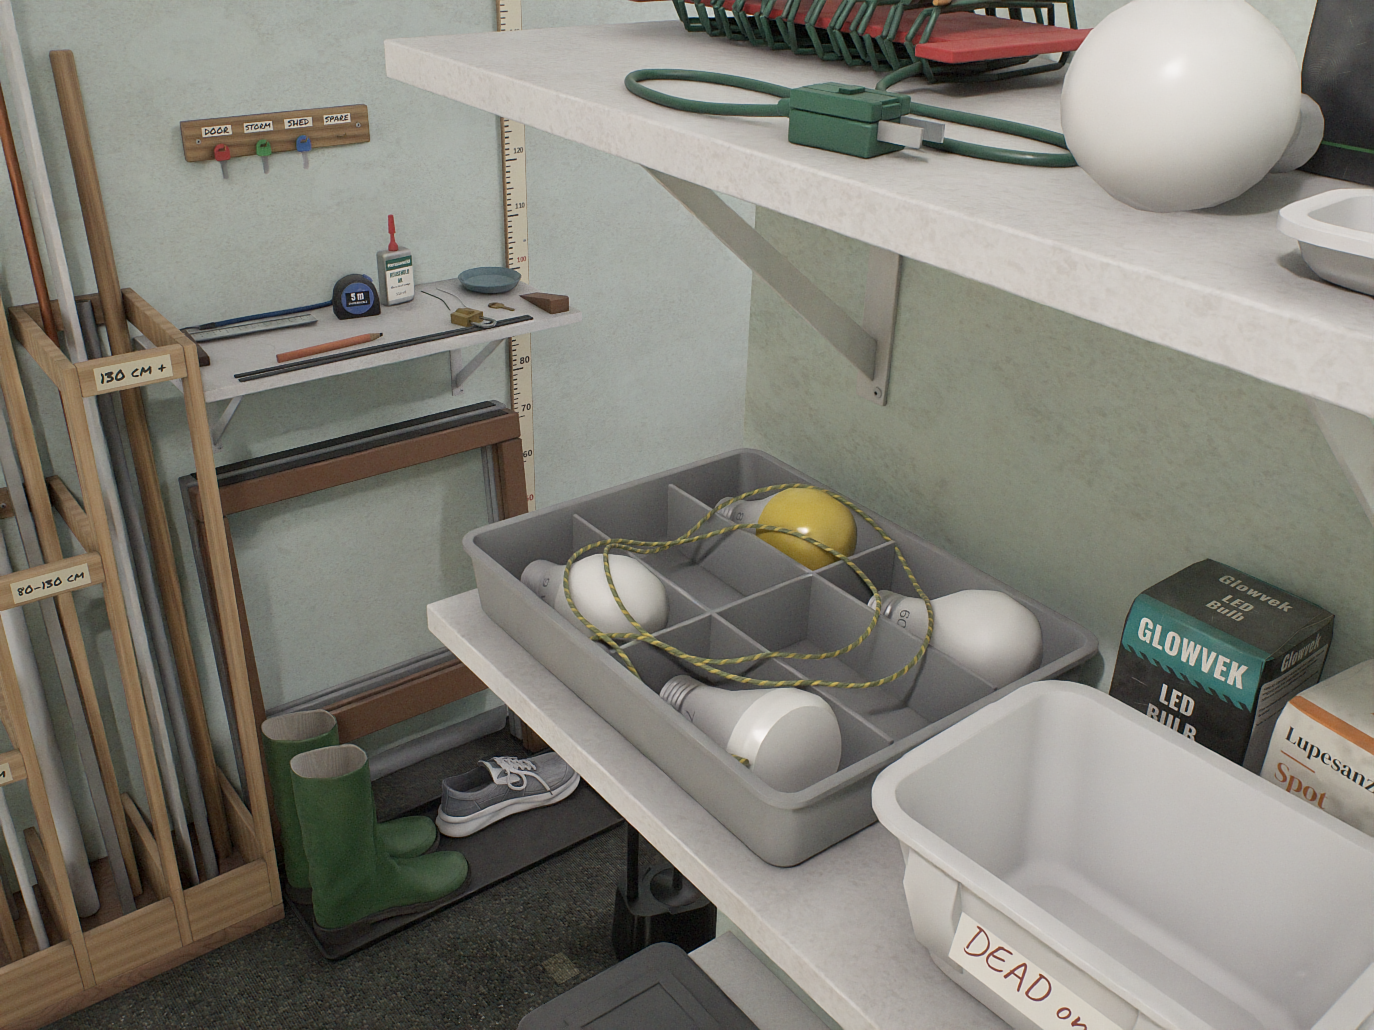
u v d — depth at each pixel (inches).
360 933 88.60
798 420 33.73
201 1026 82.05
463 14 85.08
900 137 16.35
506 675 27.89
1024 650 26.09
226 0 75.81
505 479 96.90
